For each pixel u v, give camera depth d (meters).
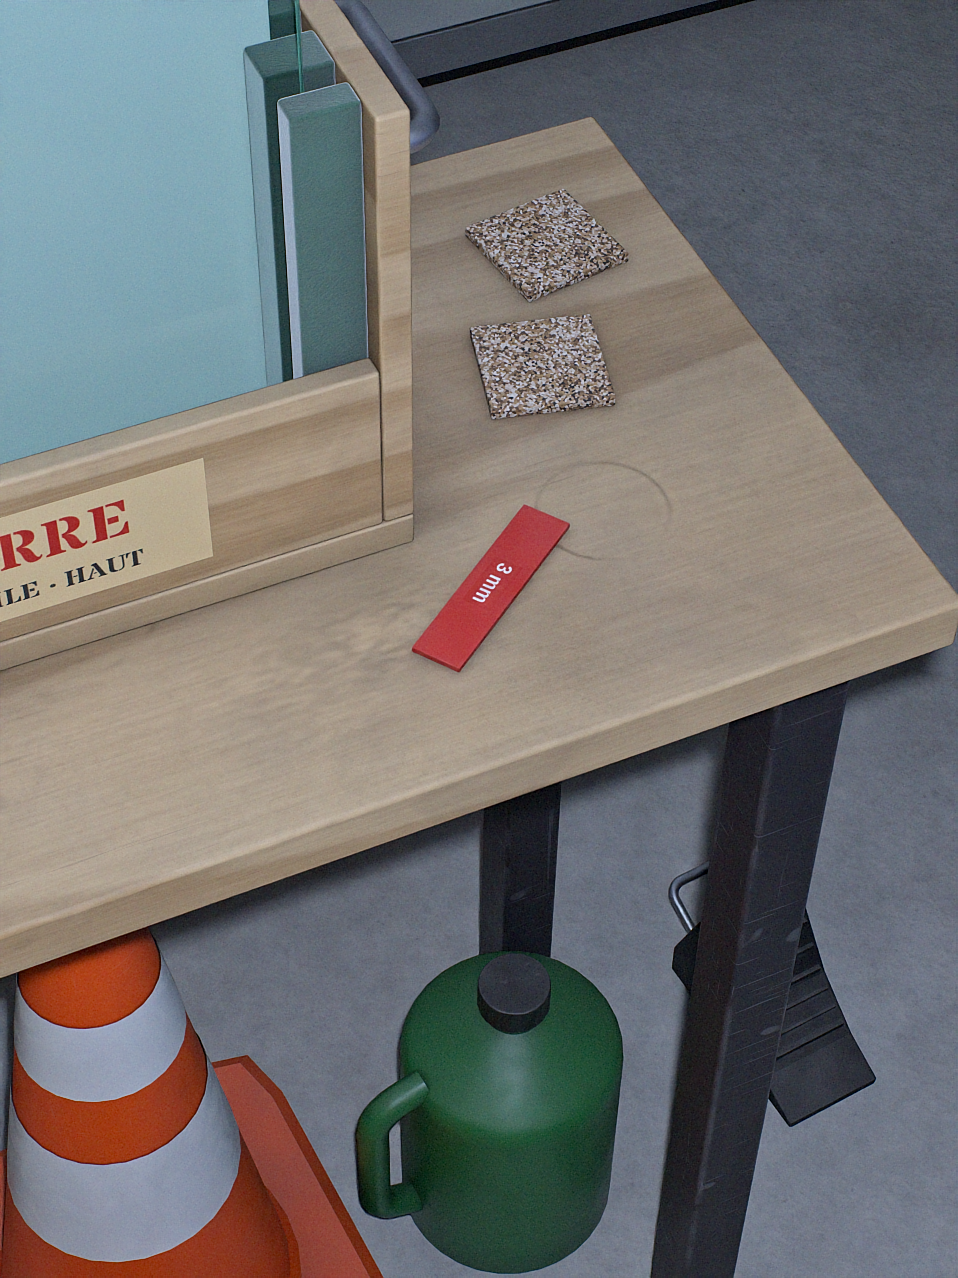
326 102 0.946
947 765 2.059
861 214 2.521
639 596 1.105
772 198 2.536
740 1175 1.518
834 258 2.477
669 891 1.900
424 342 1.212
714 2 2.729
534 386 1.184
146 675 1.071
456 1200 1.688
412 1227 1.779
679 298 1.235
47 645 1.071
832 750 1.208
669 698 1.067
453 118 2.616
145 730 1.052
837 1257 1.768
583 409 1.183
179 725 1.054
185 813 1.023
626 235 1.266
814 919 1.957
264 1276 1.577
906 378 2.364
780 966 1.345
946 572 2.201
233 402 1.025
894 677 2.121
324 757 1.043
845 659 1.097
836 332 2.405
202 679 1.070
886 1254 1.770
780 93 2.651
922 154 2.586
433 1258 1.763
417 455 1.161
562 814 2.021
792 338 2.399
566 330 1.210
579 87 2.653
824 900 1.969
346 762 1.042
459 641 1.081
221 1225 1.502
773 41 2.711
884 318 2.419
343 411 1.045
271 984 1.911
